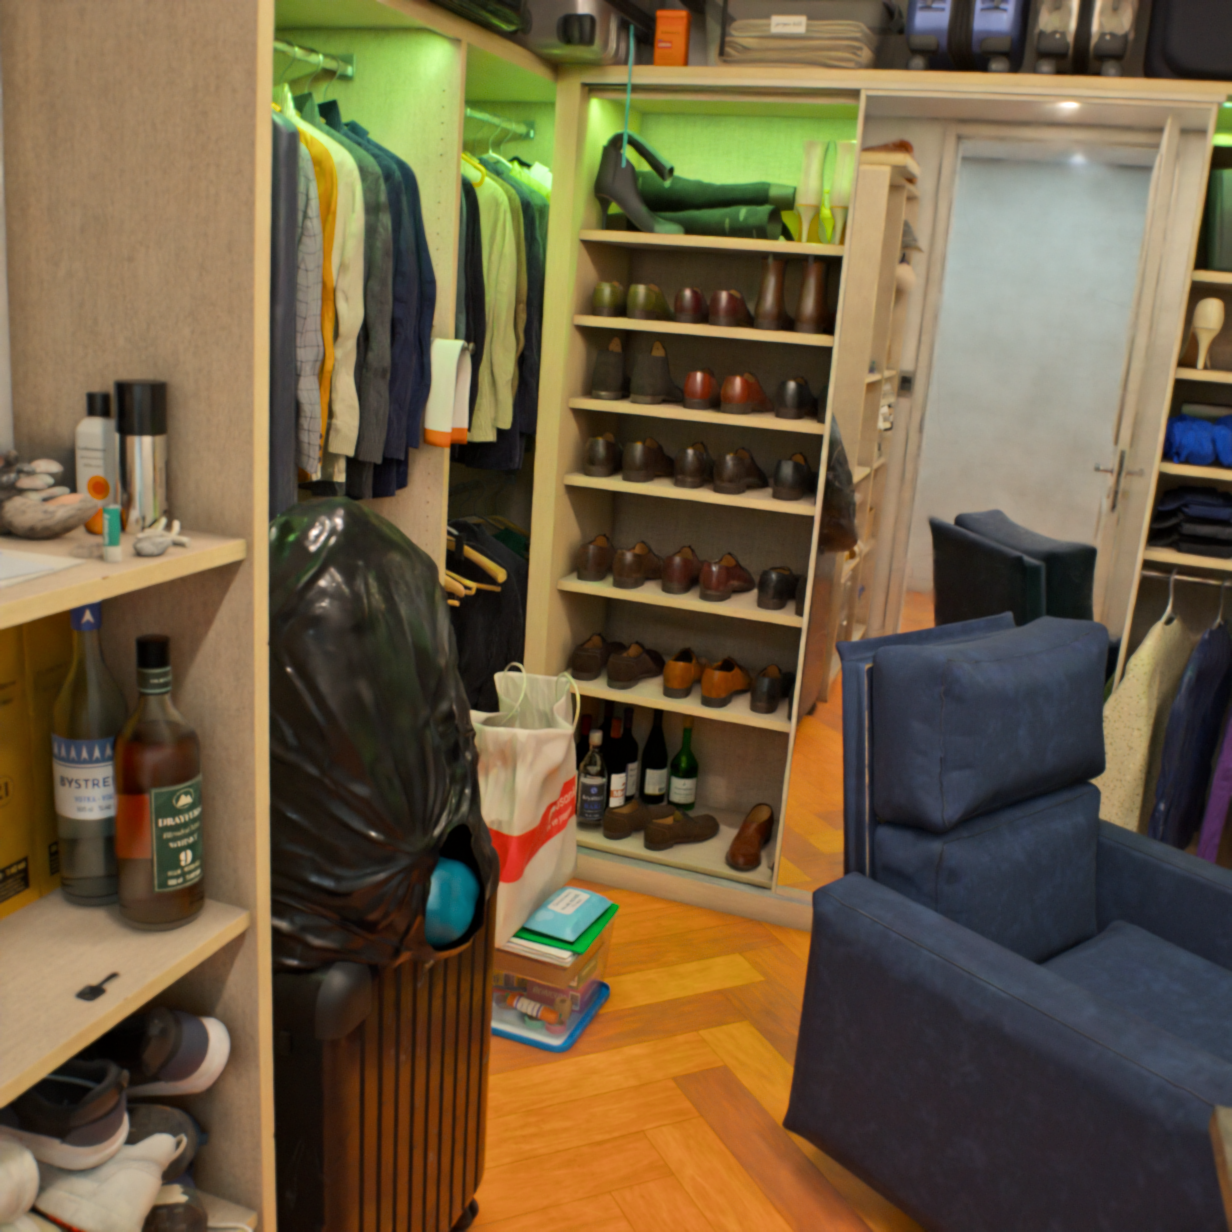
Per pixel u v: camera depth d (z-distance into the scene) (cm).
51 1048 103.2
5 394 124.0
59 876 129.7
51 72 114.5
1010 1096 182.4
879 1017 201.8
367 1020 157.2
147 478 115.6
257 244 111.2
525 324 306.8
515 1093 246.0
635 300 304.6
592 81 289.4
